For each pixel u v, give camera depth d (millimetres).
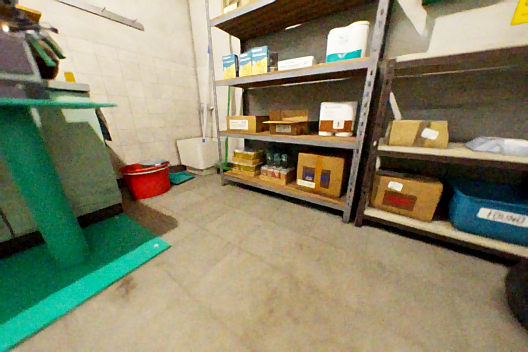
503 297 673
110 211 1201
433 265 816
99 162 1062
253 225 1113
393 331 568
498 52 638
